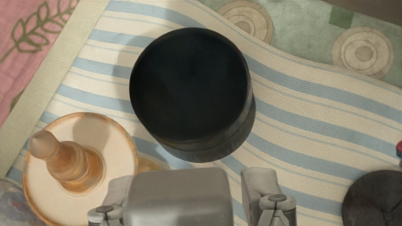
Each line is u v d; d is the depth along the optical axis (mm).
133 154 381
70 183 373
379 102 476
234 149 479
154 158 494
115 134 388
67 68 525
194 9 523
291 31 506
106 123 390
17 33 540
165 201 147
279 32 507
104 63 523
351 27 498
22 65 531
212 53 445
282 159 477
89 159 372
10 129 519
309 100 485
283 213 225
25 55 533
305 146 477
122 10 533
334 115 479
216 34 448
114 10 534
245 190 250
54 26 535
